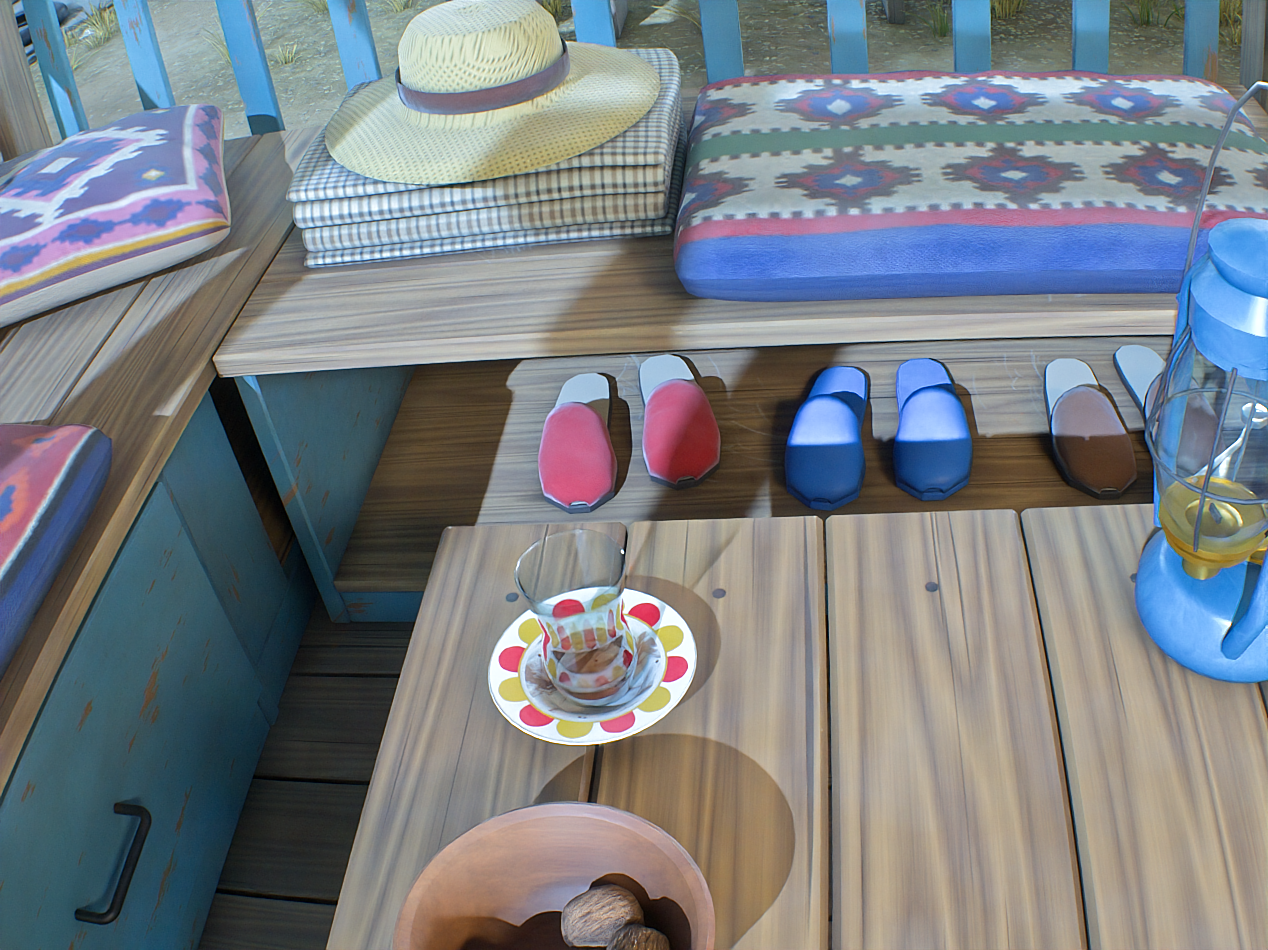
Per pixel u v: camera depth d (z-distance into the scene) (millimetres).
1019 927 525
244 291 1211
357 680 1315
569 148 1122
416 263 1203
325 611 1404
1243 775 565
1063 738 609
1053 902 532
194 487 1132
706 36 1490
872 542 737
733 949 539
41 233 1195
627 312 1082
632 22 2882
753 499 1359
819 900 554
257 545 1267
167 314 1200
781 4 2878
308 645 1364
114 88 3177
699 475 1380
